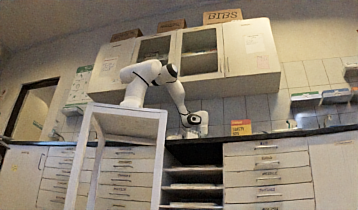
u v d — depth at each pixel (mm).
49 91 4883
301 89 1985
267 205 1161
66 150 1723
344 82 1885
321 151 1214
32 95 3438
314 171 1172
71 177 907
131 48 2409
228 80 1940
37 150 1810
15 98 3169
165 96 2219
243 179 1274
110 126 1291
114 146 1638
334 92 1734
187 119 1742
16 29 3424
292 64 2140
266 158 1297
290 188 1170
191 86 2050
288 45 2273
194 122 1730
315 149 1232
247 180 1265
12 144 1952
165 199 1466
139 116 1087
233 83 1971
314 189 1124
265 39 1991
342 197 1049
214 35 2368
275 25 2455
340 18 2259
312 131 1273
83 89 2758
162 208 1398
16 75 3467
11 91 3281
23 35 3553
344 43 2090
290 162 1242
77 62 3086
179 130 2126
